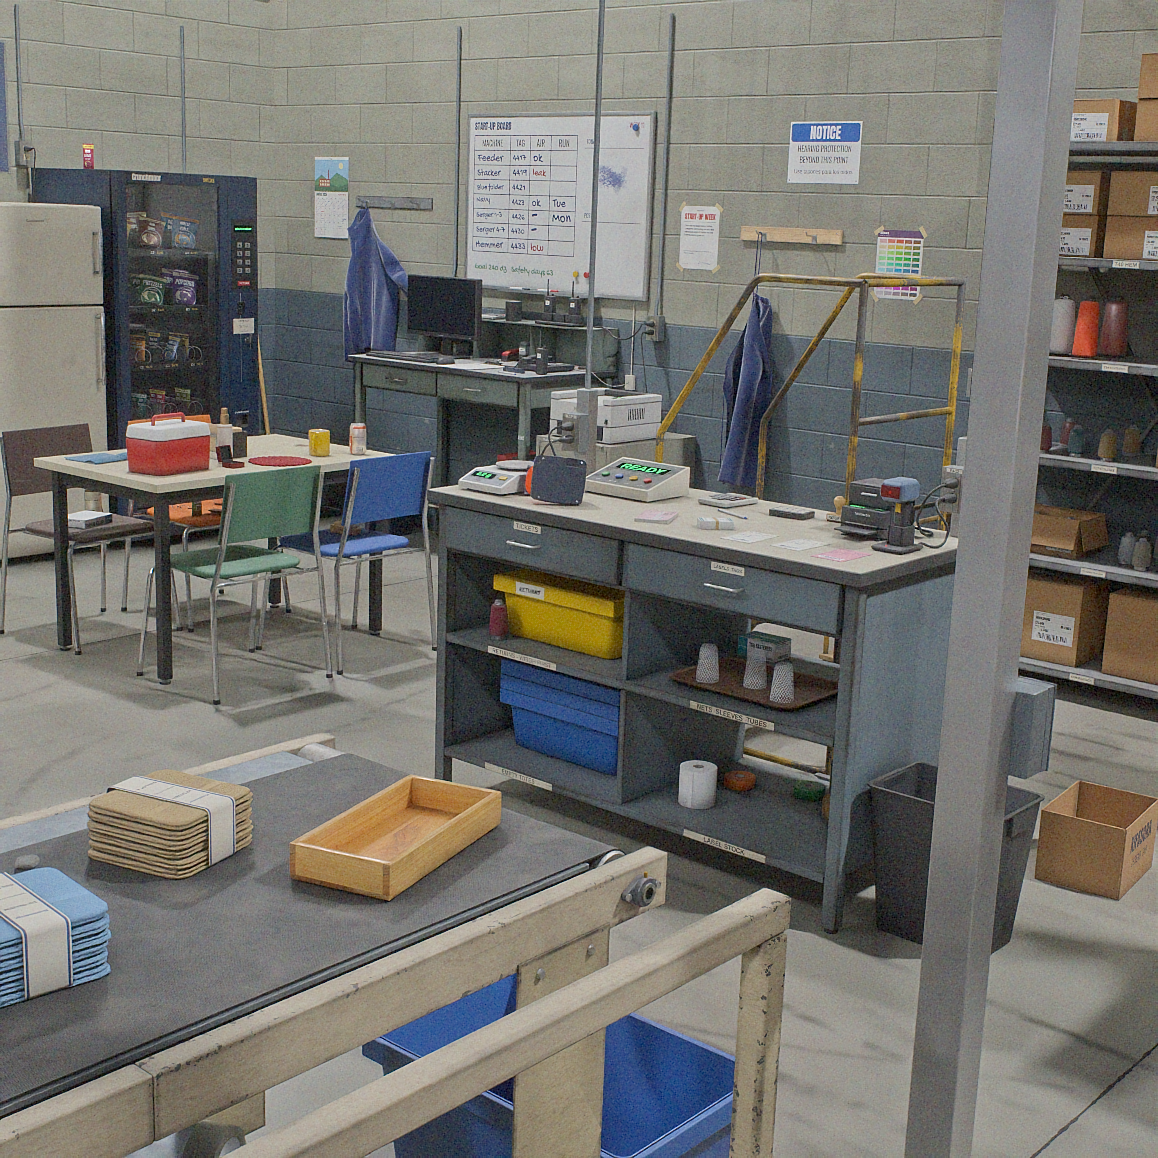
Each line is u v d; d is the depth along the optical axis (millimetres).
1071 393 6369
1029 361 1728
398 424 8907
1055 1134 3166
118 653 6251
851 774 3939
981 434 1764
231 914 2012
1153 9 5956
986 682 1802
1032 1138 3149
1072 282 6303
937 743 4285
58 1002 1777
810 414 7167
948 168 6574
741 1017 1931
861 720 3956
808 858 4098
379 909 2042
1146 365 5747
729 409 7264
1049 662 6163
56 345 7609
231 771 2529
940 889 1878
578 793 4506
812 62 6911
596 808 4810
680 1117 2872
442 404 8571
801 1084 3314
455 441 8637
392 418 8931
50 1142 1570
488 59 8103
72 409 7729
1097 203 5844
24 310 7456
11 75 7996
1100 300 6241
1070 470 6417
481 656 4916
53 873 1917
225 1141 2315
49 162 8226
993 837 1864
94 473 5867
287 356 9439
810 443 7188
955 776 1844
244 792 2205
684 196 7443
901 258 6768
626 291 7718
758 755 4963
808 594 3892
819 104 6918
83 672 5985
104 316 7707
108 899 2042
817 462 7179
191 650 6330
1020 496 1767
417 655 6380
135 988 1815
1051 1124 3201
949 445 5020
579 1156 2238
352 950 1927
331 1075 3281
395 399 8894
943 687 4257
